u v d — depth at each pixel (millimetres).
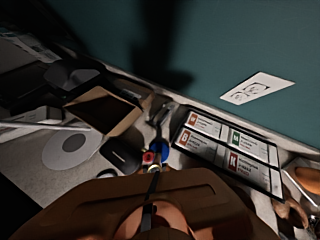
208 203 66
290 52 113
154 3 130
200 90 265
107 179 97
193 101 312
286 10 88
